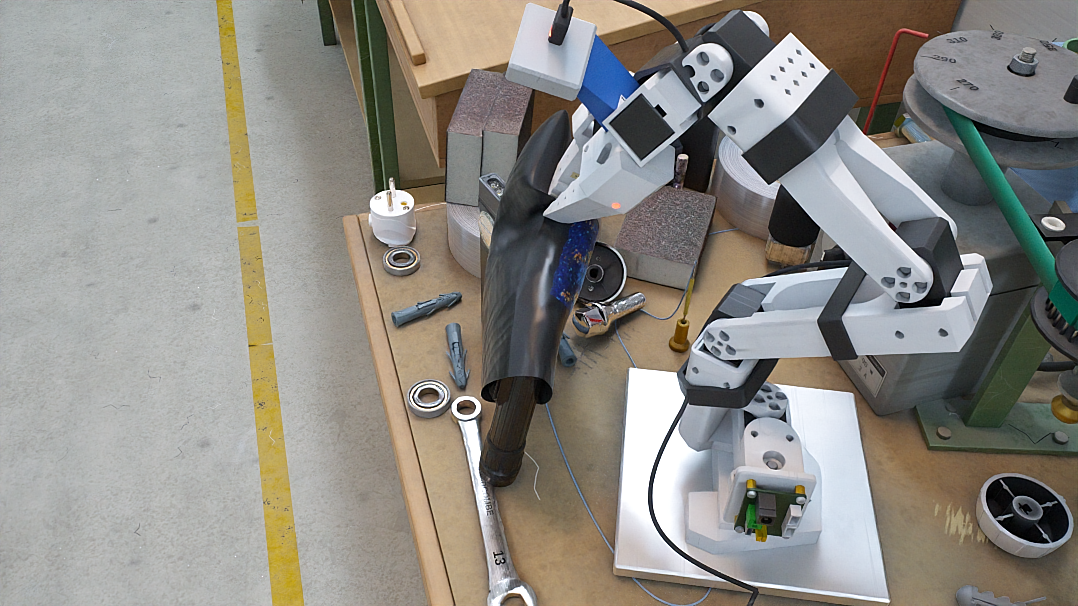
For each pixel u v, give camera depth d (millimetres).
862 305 442
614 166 455
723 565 539
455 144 697
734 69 409
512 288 517
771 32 861
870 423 641
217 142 2412
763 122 402
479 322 702
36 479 1613
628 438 607
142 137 2417
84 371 1803
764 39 419
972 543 571
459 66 797
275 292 1991
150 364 1823
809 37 878
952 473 611
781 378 669
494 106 715
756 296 511
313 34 2875
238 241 2114
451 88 794
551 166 537
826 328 447
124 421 1715
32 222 2140
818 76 416
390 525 1568
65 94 2562
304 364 1837
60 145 2376
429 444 614
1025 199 592
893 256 404
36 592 1455
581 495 586
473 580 541
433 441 616
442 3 882
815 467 576
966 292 412
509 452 565
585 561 552
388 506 1597
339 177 2314
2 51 2728
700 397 525
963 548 568
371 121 1754
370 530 1560
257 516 1573
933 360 612
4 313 1915
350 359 1852
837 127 420
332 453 1677
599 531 568
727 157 802
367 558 1520
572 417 635
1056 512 576
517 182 541
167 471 1635
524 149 547
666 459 595
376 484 1630
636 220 756
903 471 611
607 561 553
